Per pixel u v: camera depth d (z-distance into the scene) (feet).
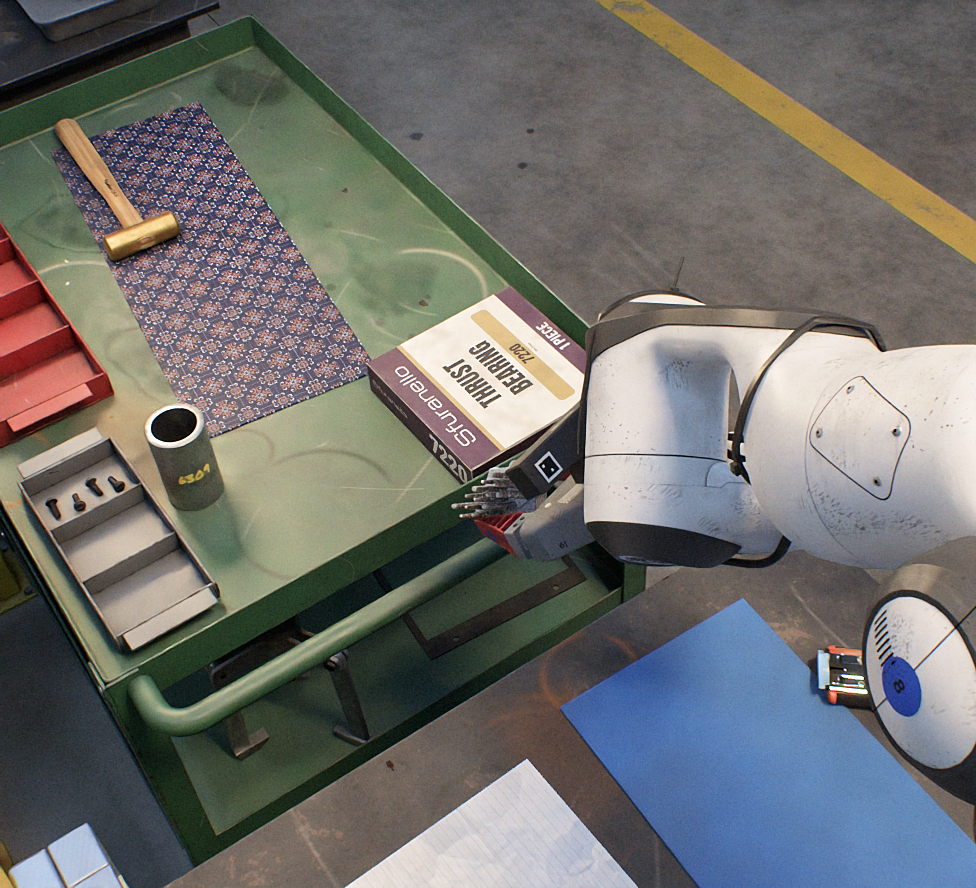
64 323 5.156
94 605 4.213
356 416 4.798
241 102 6.093
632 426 2.912
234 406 4.855
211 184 5.704
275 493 4.587
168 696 5.393
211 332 5.113
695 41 11.126
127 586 4.355
